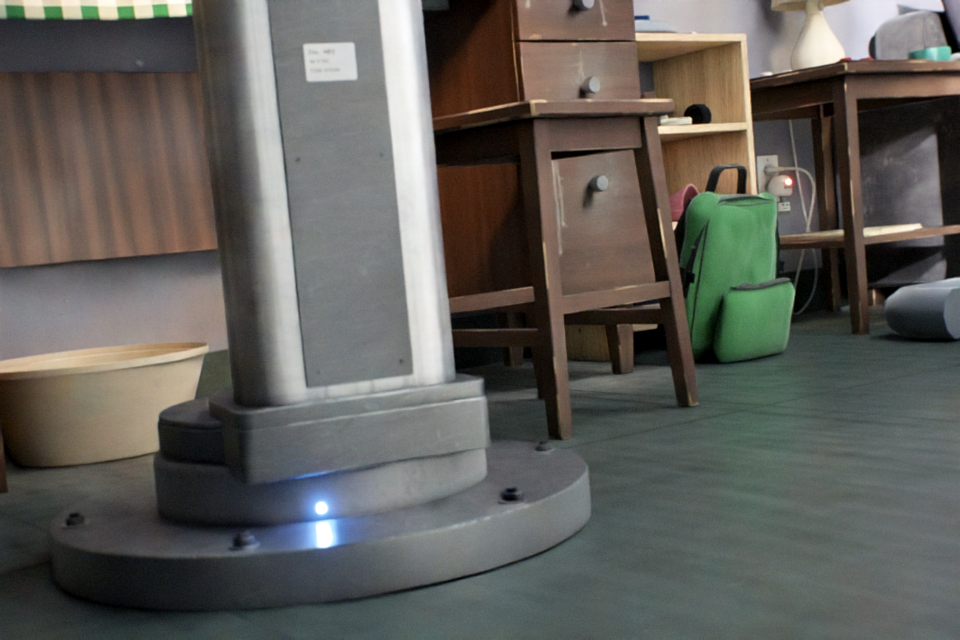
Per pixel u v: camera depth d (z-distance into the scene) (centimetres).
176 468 123.6
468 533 112.5
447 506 119.6
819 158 331.8
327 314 117.1
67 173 224.0
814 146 332.7
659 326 256.1
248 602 108.8
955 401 182.0
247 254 115.4
